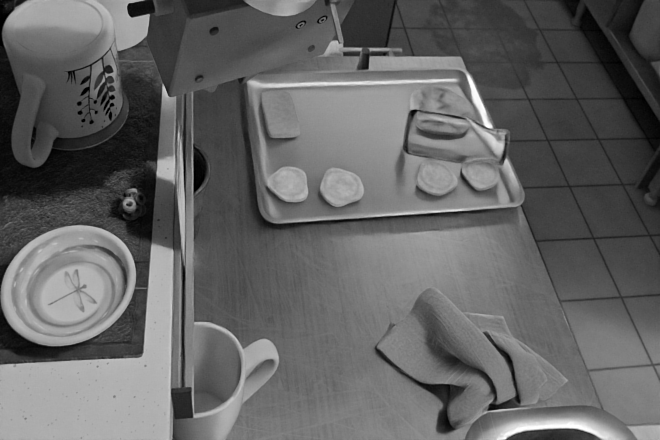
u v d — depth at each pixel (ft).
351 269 2.523
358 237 2.624
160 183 1.899
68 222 1.761
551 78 8.195
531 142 7.410
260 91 3.098
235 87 3.102
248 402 2.147
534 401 2.147
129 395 1.498
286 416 2.132
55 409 1.460
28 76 1.735
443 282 2.532
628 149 7.519
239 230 2.580
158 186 1.892
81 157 1.909
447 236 2.678
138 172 1.898
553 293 2.558
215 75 1.457
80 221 1.767
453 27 8.651
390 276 2.522
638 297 6.212
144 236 1.760
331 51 3.469
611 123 7.776
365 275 2.512
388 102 3.150
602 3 8.078
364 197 2.755
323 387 2.208
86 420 1.452
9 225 1.734
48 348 1.532
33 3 1.849
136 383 1.518
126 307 1.547
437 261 2.592
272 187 2.691
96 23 1.832
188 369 1.612
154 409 1.484
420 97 3.144
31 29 1.784
